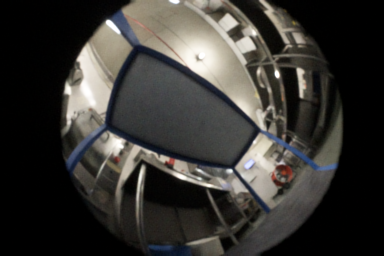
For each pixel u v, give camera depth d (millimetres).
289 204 91
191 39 2135
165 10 1029
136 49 212
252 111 4234
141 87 316
